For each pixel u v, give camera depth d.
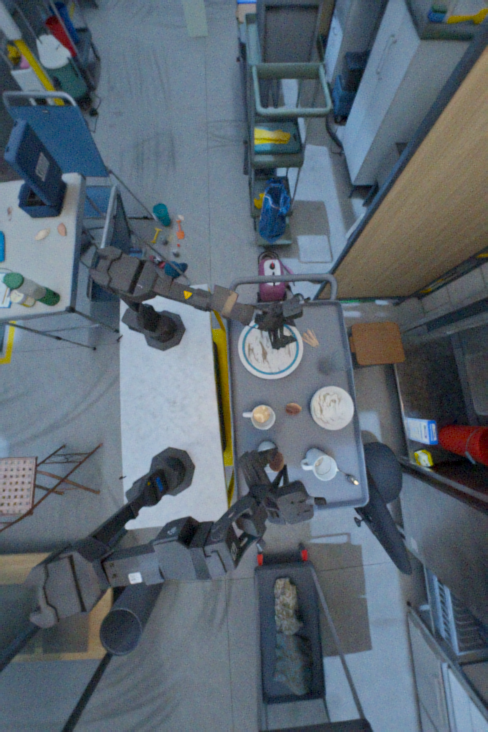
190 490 0.665
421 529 1.045
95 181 1.737
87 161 1.101
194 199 1.712
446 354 1.301
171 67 1.995
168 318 0.689
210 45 2.061
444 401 1.251
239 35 1.277
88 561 0.235
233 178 1.754
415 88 1.058
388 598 1.252
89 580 0.230
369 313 1.562
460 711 0.900
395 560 0.586
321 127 1.875
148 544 0.238
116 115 1.872
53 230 0.859
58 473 1.346
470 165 0.550
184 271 1.586
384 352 0.996
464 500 0.825
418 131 0.471
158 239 1.642
